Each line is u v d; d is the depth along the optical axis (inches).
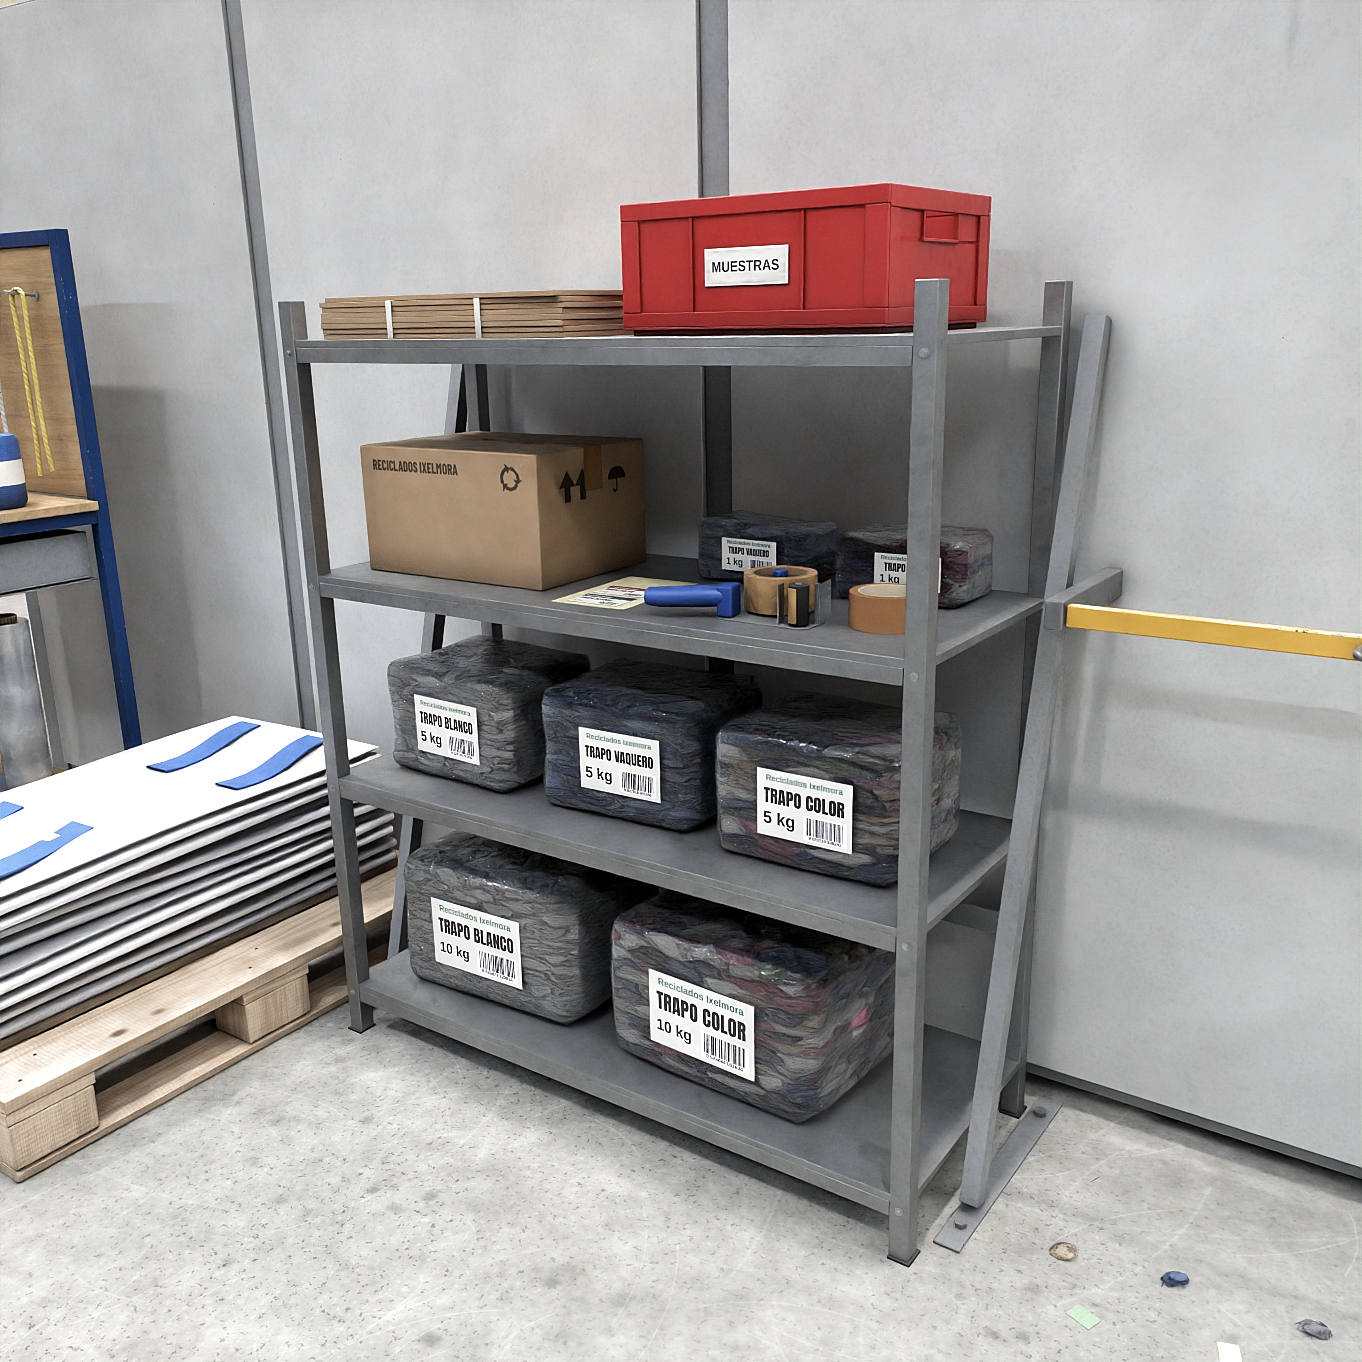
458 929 89.95
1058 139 70.72
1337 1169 76.10
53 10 117.31
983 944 85.22
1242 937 75.30
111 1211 76.86
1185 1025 78.57
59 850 88.41
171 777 102.48
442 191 96.42
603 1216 75.34
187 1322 68.24
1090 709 77.26
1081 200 70.78
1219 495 70.29
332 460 110.37
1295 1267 70.40
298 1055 92.52
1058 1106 84.38
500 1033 87.25
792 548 76.97
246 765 104.81
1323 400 66.38
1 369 116.67
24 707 114.68
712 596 70.95
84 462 112.15
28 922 85.49
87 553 114.26
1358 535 66.92
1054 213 71.74
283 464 114.75
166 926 92.43
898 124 75.57
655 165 85.49
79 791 99.82
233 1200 77.51
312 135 102.66
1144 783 76.45
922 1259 71.43
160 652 132.04
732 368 85.78
